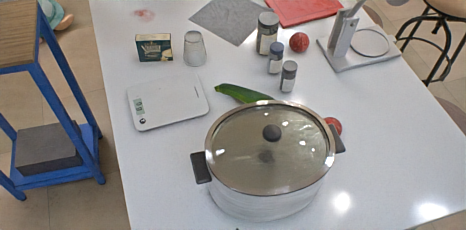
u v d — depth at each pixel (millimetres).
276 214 876
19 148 1831
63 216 1898
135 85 1156
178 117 1087
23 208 1924
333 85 1171
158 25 1332
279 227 922
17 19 1324
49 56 2521
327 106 1126
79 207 1924
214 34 1304
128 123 1099
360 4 1076
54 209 1919
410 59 2471
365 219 931
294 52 1252
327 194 969
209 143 841
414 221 927
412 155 1030
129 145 1057
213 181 841
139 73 1207
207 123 1096
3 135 2173
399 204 952
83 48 2559
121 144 1059
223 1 1400
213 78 1192
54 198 1953
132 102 1119
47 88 1335
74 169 1877
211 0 1404
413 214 937
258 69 1211
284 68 1072
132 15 1363
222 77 1194
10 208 1925
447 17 1974
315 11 1344
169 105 1112
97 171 1866
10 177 1872
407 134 1068
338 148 871
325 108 1122
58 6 2632
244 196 792
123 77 1198
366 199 960
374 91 1156
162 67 1220
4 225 1875
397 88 1162
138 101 1121
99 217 1893
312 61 1228
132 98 1128
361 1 1071
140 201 964
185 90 1143
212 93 1158
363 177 995
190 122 1099
